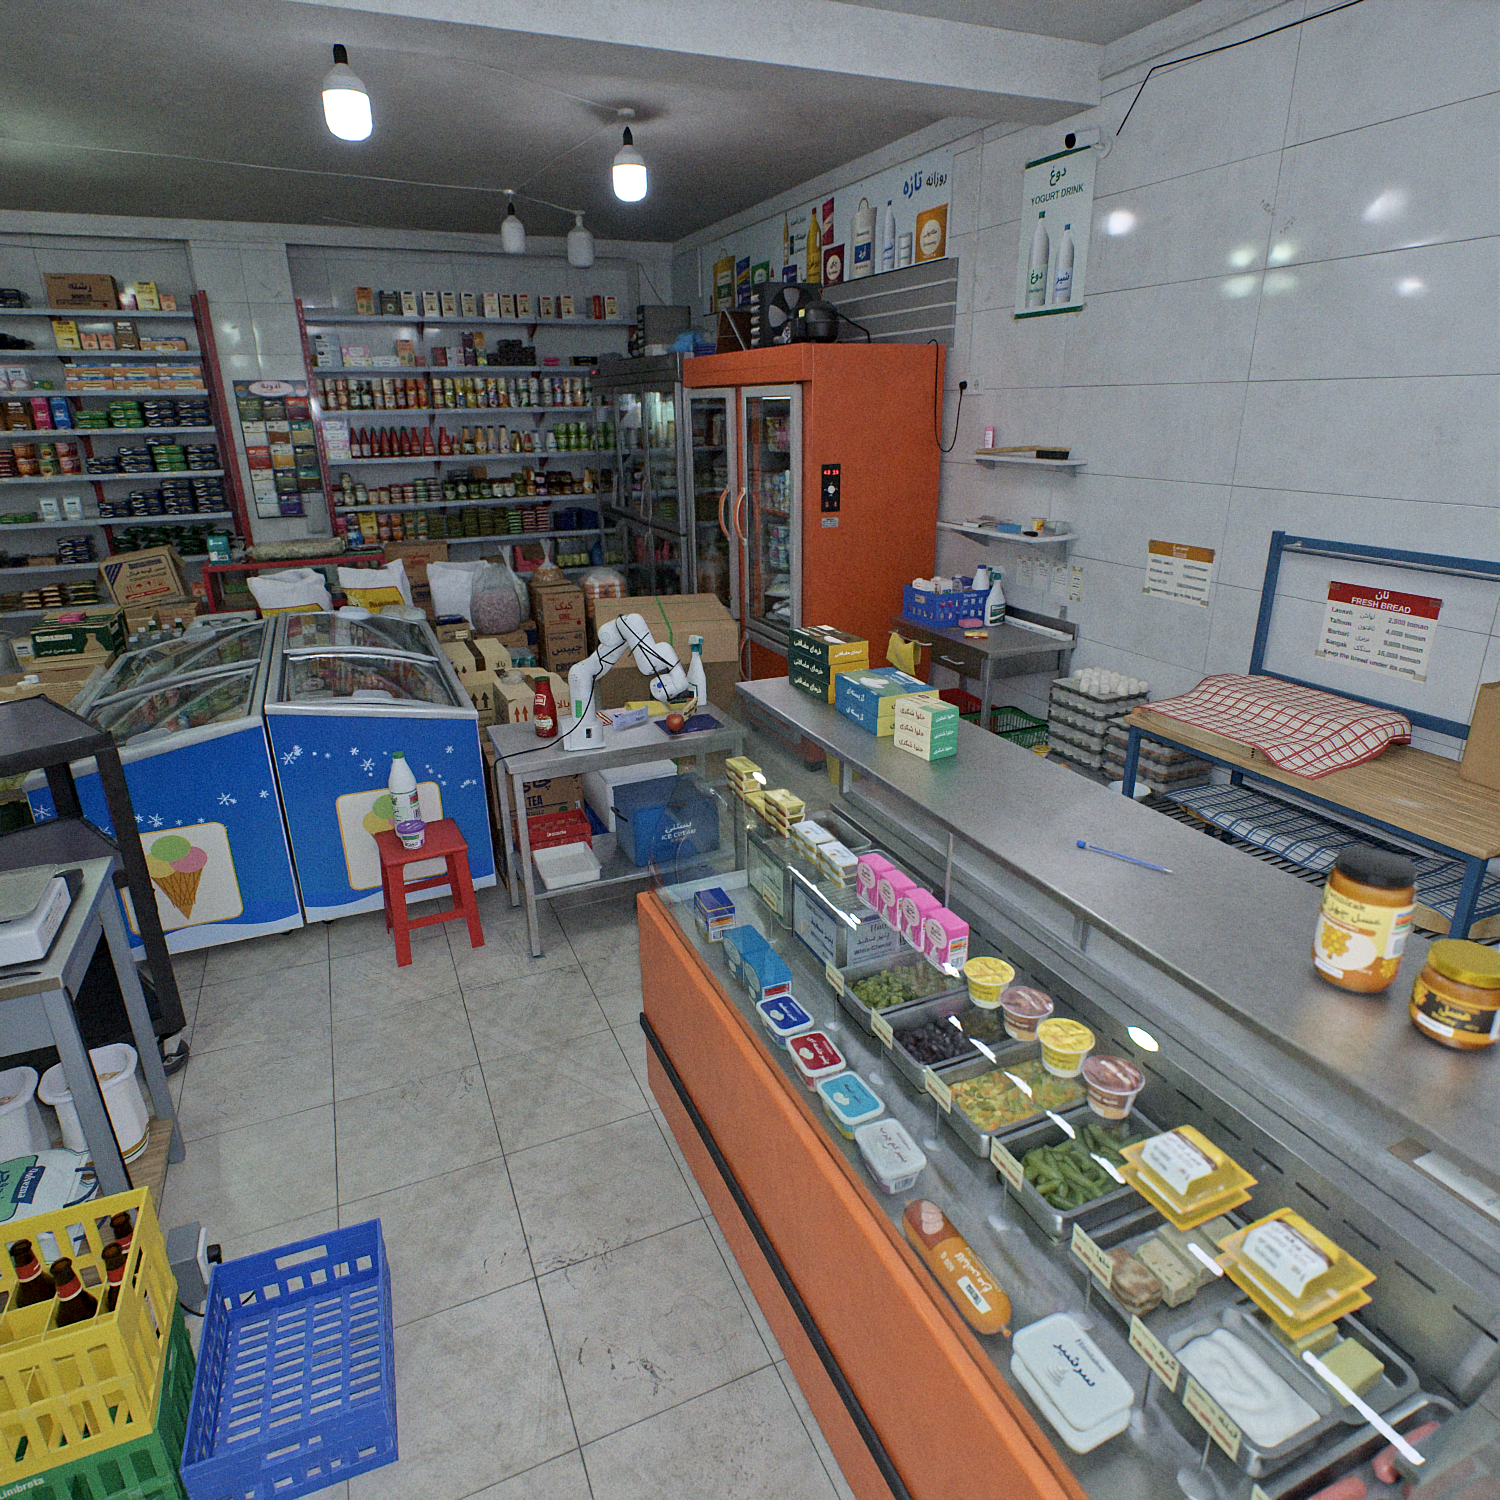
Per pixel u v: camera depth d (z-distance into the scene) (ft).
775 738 18.090
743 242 21.104
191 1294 6.801
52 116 13.456
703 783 7.579
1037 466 13.559
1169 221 10.942
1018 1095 5.391
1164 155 10.873
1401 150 8.592
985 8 10.261
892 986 6.392
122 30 10.465
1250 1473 3.598
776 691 7.335
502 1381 6.254
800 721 6.640
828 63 10.180
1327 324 9.446
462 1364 6.369
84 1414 5.001
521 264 24.757
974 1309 4.120
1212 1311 4.034
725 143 15.446
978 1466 3.887
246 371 22.164
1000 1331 4.124
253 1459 5.404
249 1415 6.062
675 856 11.596
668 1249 7.209
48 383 20.845
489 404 24.610
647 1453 5.811
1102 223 11.838
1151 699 12.261
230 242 21.304
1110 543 12.508
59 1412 4.926
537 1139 8.309
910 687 6.417
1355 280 9.135
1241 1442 3.540
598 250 24.305
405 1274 7.037
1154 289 11.274
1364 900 3.421
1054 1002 5.755
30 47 10.907
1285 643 10.390
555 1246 7.250
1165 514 11.618
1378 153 8.774
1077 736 12.326
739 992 6.631
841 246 17.431
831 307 15.503
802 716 6.744
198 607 18.499
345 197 18.936
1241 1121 4.573
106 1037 8.724
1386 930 3.414
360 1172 7.982
